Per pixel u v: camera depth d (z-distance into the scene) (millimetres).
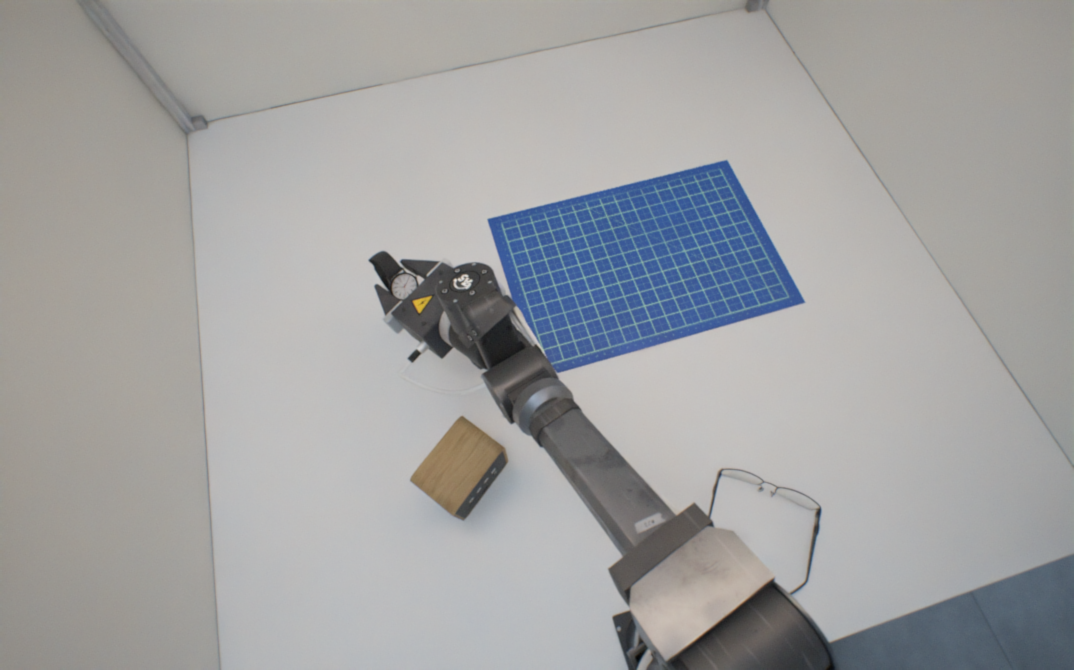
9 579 421
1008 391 784
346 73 972
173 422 691
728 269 859
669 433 759
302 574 688
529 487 730
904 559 696
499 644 658
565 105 995
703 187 921
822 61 985
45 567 454
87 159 663
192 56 865
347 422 764
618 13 1024
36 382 497
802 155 951
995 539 705
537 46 1039
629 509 352
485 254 872
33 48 619
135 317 672
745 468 740
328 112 988
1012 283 756
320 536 706
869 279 855
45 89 621
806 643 281
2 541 423
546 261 864
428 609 673
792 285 848
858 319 828
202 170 936
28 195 550
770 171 937
